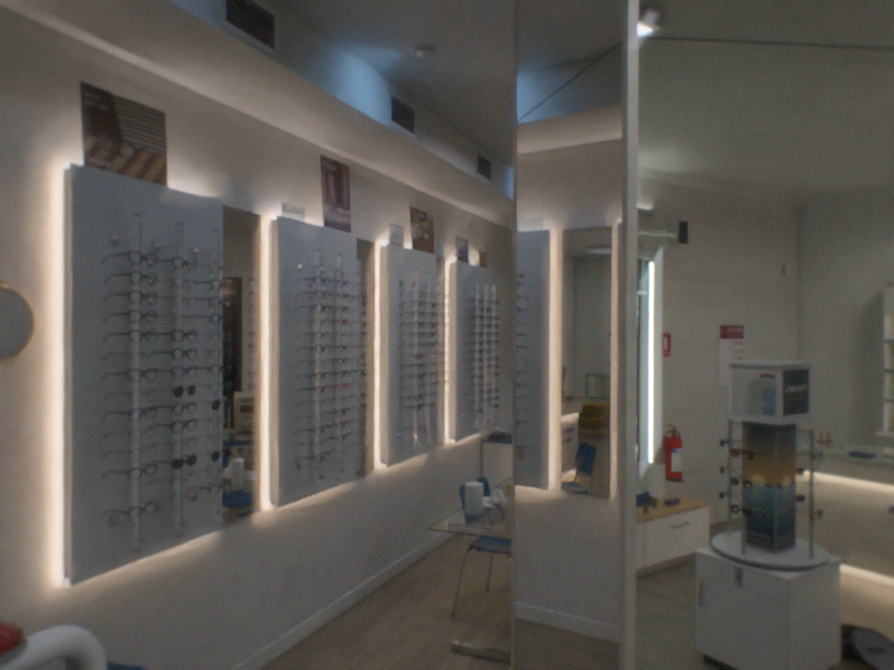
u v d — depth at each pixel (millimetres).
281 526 3851
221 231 3270
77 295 2567
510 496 3826
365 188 4681
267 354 3730
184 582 3185
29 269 2487
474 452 6602
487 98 4108
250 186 3594
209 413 3204
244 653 3571
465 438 6387
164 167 2962
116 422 2729
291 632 3917
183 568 3179
